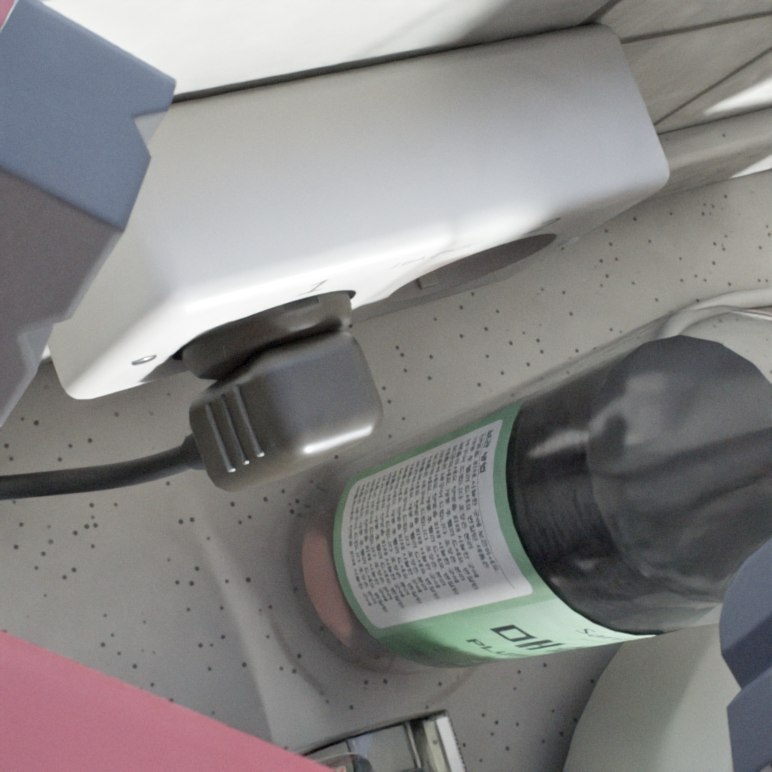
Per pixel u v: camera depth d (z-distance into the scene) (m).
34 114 0.075
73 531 0.425
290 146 0.285
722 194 0.558
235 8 0.245
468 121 0.304
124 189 0.075
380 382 0.478
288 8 0.254
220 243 0.274
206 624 0.436
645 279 0.533
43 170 0.073
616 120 0.320
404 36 0.291
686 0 0.338
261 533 0.449
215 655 0.435
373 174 0.291
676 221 0.545
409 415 0.480
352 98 0.293
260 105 0.284
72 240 0.074
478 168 0.302
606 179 0.315
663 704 0.425
